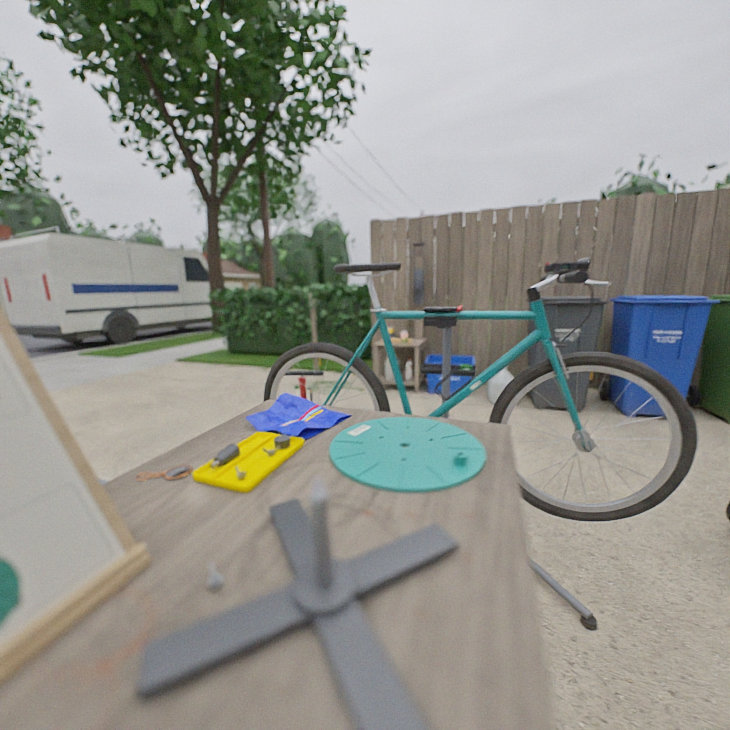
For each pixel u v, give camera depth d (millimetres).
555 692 825
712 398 2523
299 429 656
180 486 505
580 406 2683
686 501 1547
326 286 4718
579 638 956
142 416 2892
